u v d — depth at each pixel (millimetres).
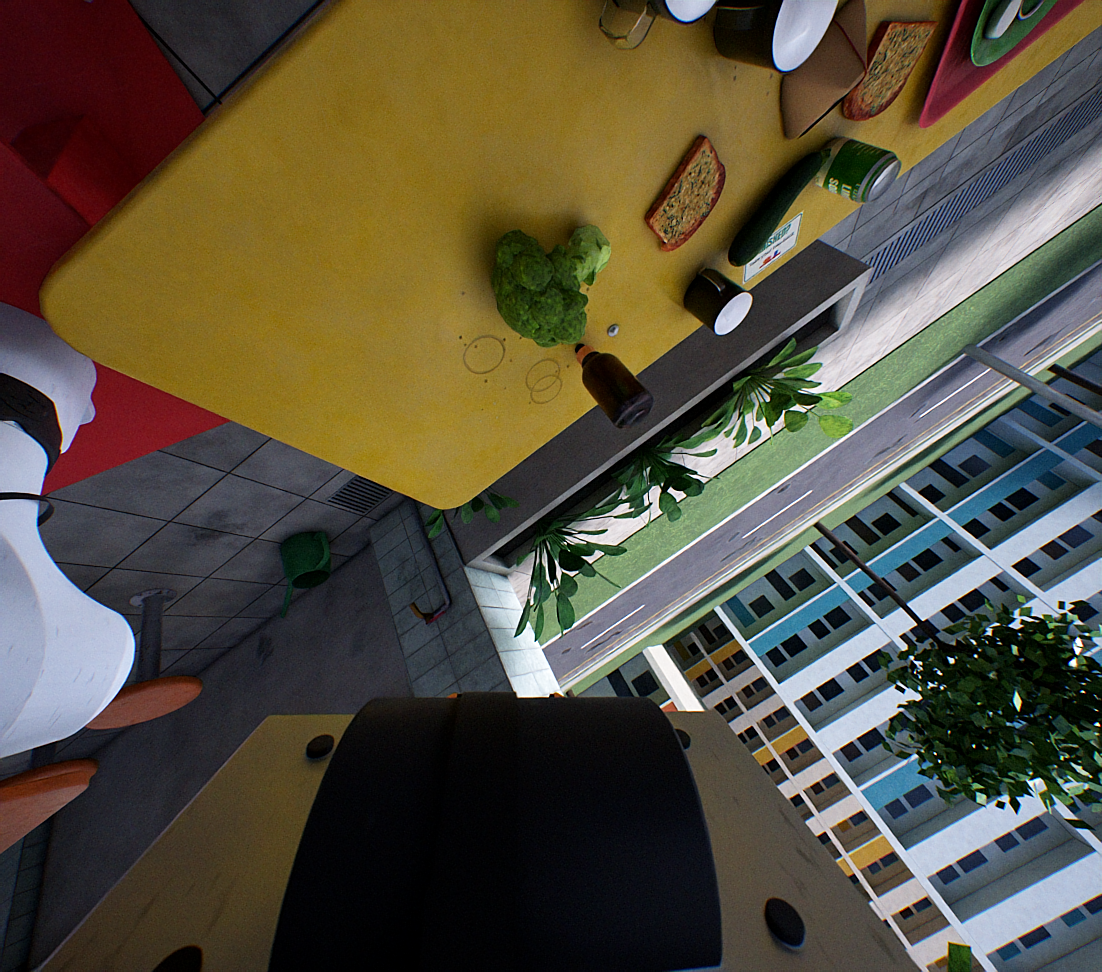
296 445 558
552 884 60
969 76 657
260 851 71
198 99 744
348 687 1772
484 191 436
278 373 473
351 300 452
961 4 532
